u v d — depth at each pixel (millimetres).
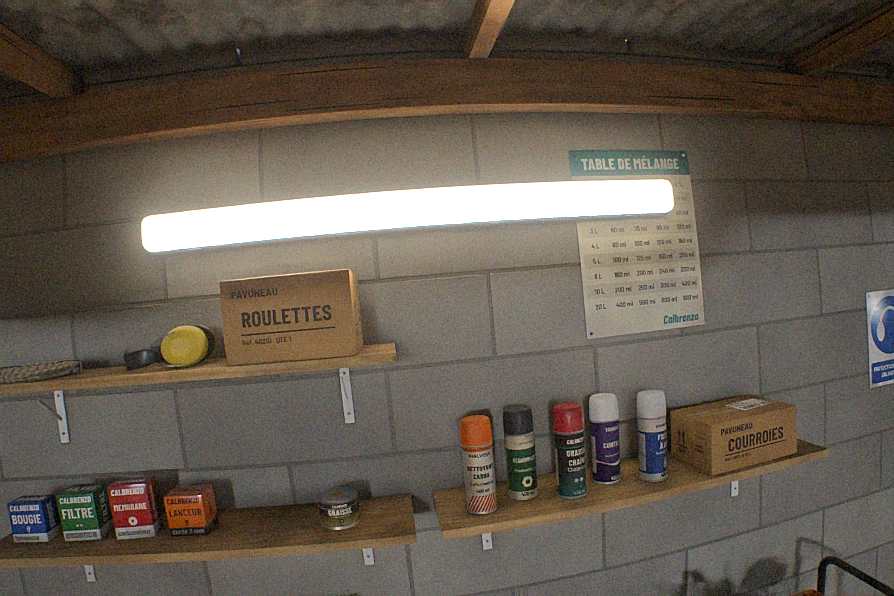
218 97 1028
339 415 1124
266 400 1101
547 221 1189
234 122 1034
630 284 1216
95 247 1045
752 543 1275
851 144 1327
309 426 1114
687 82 1181
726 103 1196
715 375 1253
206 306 1083
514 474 1051
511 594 1178
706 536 1253
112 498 912
